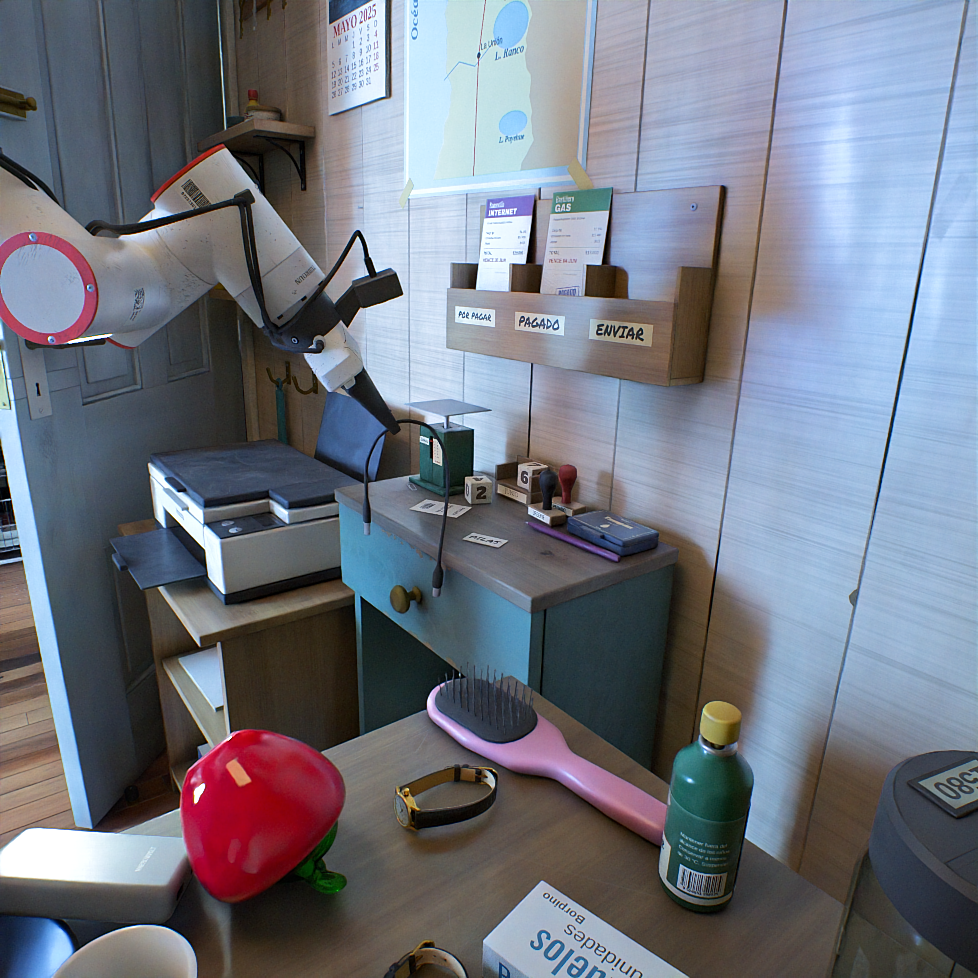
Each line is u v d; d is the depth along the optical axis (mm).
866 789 683
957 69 528
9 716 1732
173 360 1578
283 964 366
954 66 529
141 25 1372
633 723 835
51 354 1193
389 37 1116
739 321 713
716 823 382
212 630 946
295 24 1361
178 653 1428
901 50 555
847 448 647
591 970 341
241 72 1605
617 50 775
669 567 797
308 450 1641
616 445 875
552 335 840
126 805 1460
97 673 1369
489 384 1057
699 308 721
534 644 687
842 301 628
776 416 698
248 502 1068
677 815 396
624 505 881
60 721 1305
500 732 530
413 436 1256
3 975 347
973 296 545
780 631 733
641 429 839
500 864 435
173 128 1509
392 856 439
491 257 971
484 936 386
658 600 801
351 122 1252
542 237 905
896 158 573
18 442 1141
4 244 484
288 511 1033
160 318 620
